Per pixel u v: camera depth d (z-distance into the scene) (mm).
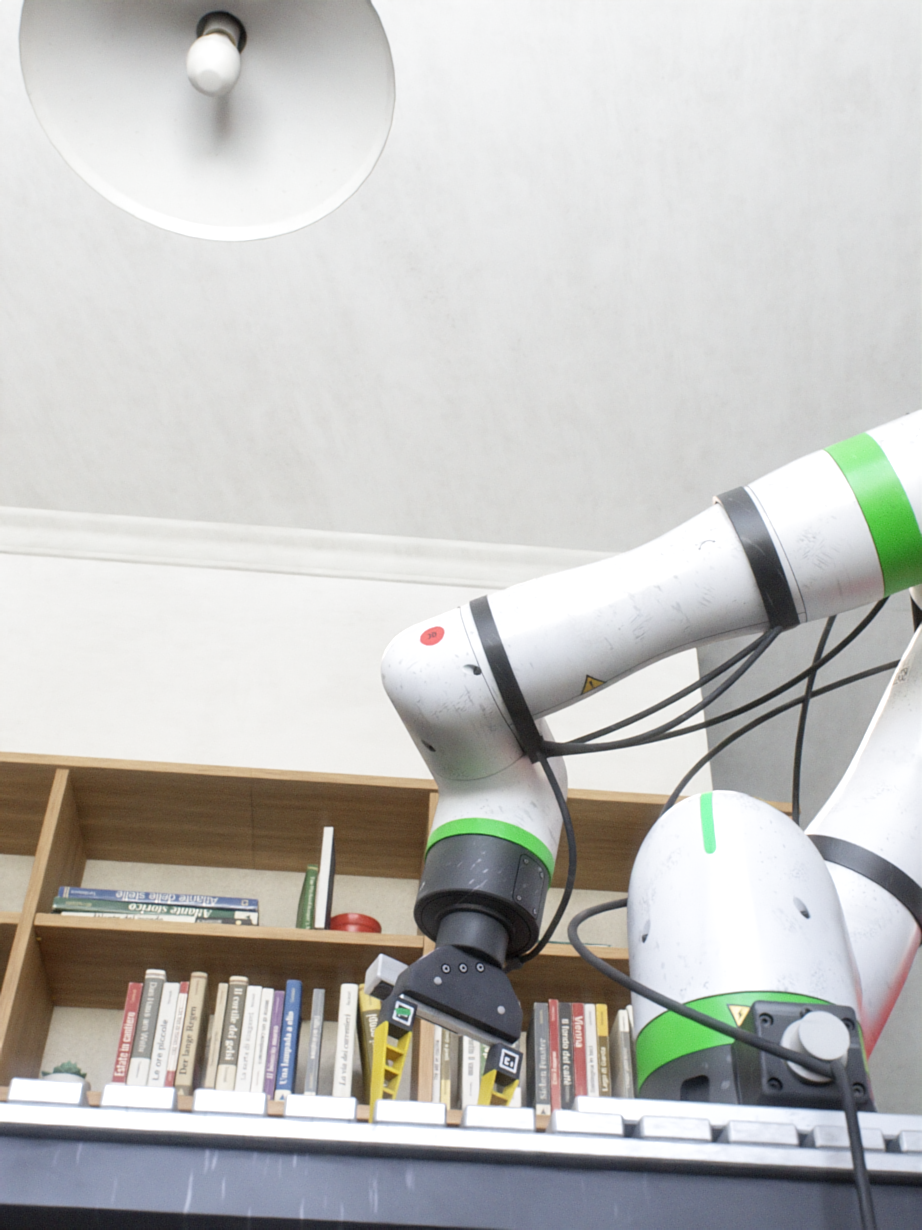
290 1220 657
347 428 3190
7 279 2912
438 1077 2318
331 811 2700
